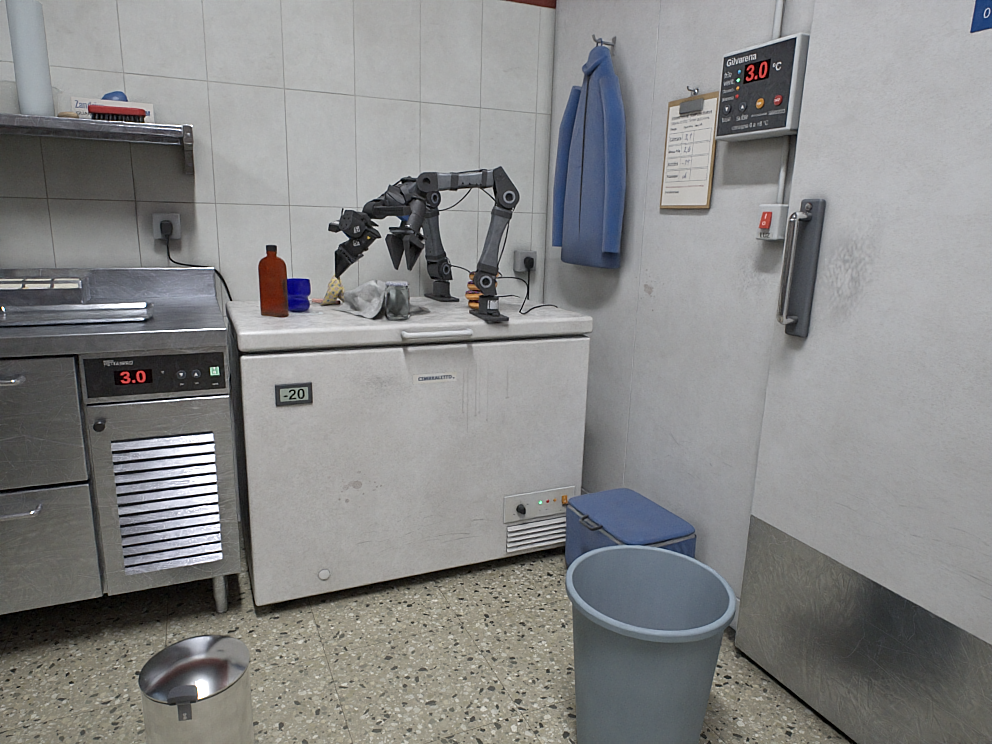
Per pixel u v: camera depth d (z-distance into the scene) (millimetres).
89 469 1719
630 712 1345
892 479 1416
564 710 1645
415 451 2051
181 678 1303
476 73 2614
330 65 2395
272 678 1730
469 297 2283
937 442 1324
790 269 1539
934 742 1371
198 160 2292
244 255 2418
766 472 1734
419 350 1984
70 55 2086
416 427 2035
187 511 1809
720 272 1949
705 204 1969
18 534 1661
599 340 2562
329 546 2005
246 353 1808
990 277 1215
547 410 2214
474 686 1720
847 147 1458
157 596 2081
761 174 1785
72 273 2183
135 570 1787
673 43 2065
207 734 1309
